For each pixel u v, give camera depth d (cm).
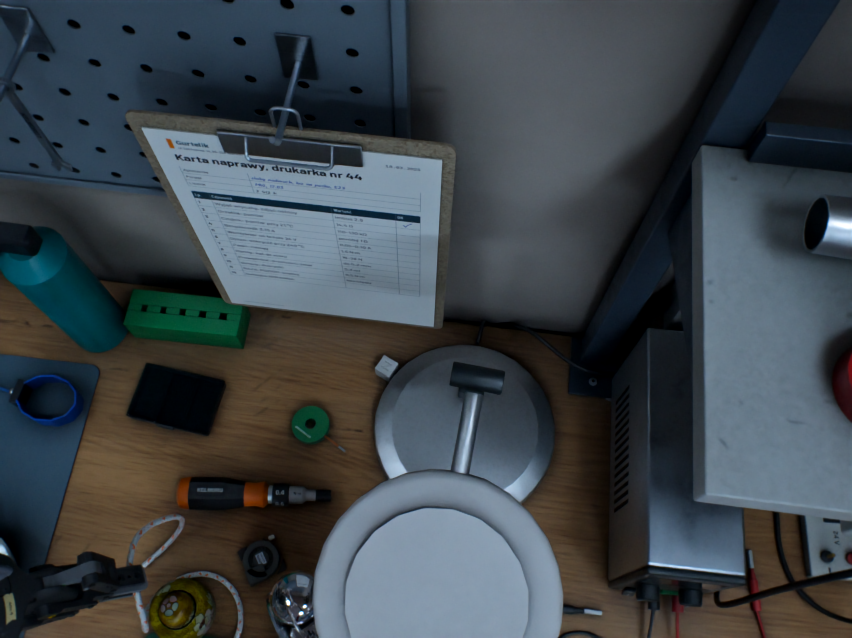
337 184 59.1
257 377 92.2
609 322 81.7
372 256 69.1
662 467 72.0
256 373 92.4
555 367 92.7
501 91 57.0
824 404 46.3
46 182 74.1
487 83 56.4
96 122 64.5
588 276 81.2
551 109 58.1
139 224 83.5
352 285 75.1
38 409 90.5
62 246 77.6
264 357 93.2
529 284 84.6
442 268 69.7
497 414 87.9
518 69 54.7
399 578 48.7
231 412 90.6
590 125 59.2
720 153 53.0
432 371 89.9
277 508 86.4
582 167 64.1
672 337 76.9
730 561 68.9
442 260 68.3
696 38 50.0
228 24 52.1
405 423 87.6
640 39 50.7
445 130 62.0
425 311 78.5
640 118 57.7
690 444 72.8
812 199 51.6
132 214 81.6
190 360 93.1
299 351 93.5
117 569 68.8
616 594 83.0
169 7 51.4
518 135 61.4
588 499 86.8
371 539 49.2
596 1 48.4
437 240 65.0
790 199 51.6
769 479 44.6
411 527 49.1
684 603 74.9
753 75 47.1
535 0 48.9
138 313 90.8
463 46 53.3
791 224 50.9
